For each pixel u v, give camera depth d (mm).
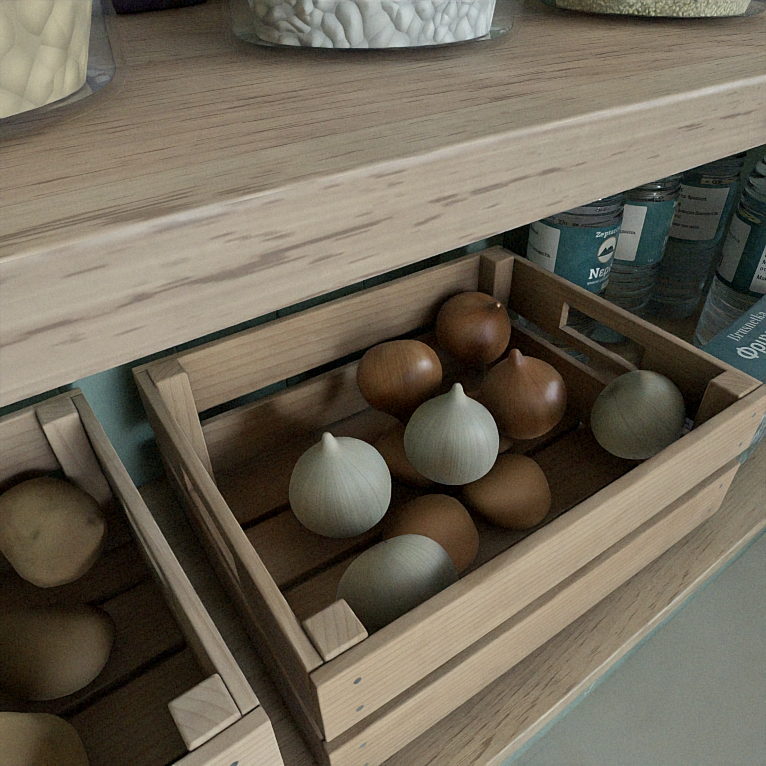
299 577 469
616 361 528
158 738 372
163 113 136
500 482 475
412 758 373
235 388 509
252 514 515
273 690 408
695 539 501
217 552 409
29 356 86
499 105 136
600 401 480
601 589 424
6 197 96
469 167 117
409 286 562
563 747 484
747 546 622
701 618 572
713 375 451
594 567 394
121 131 125
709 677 526
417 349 502
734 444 431
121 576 467
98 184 99
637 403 448
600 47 199
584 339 556
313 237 104
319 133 120
